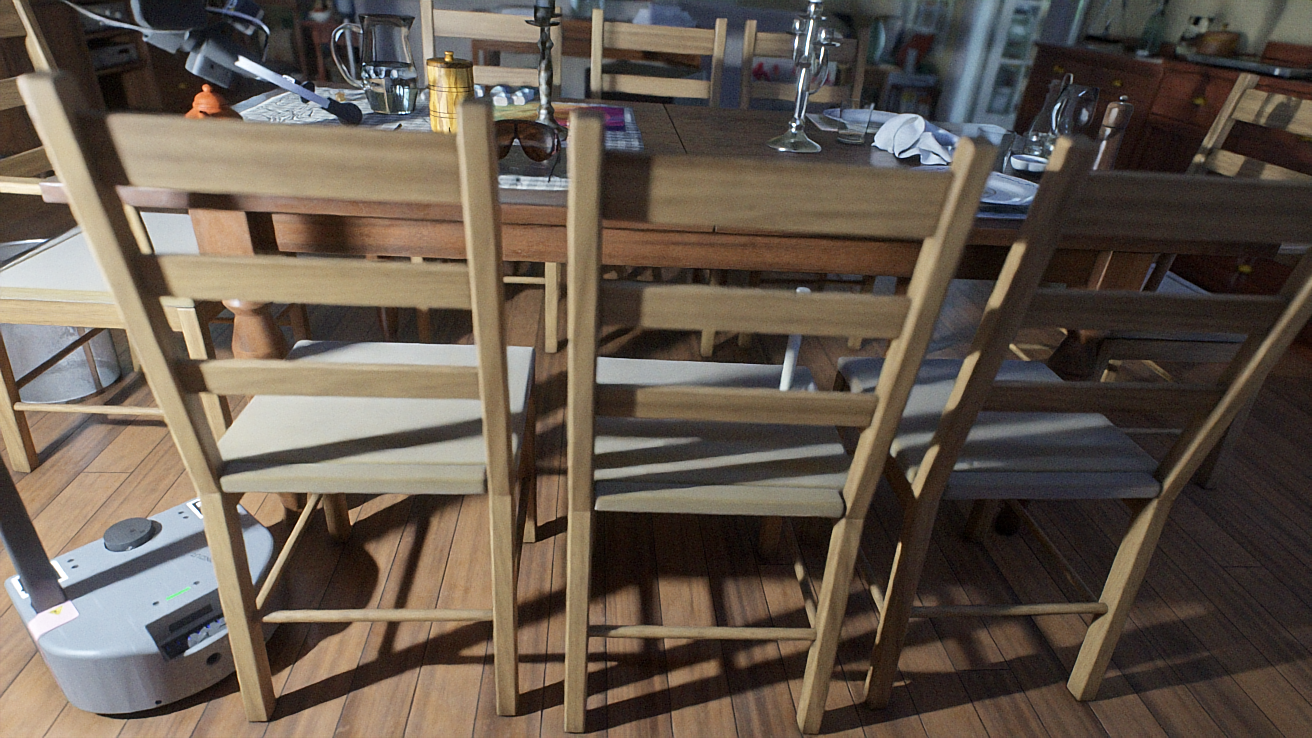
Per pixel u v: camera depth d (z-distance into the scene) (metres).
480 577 1.459
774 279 2.336
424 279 0.818
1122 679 1.354
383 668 1.259
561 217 1.135
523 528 1.339
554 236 1.263
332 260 0.803
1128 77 3.576
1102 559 1.643
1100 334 1.418
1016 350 2.008
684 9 4.898
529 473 1.462
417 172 0.743
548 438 1.899
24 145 3.239
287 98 1.720
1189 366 2.572
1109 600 1.225
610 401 0.901
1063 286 1.857
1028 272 0.850
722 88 5.018
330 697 1.203
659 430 1.143
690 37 2.302
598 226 0.746
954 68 5.900
